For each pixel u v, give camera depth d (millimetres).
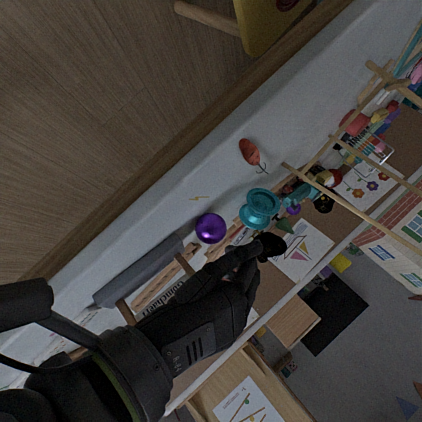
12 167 698
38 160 735
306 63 240
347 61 290
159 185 239
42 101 631
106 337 153
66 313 266
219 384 924
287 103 263
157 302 293
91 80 674
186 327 167
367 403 2201
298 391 2341
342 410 2227
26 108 618
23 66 555
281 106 258
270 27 546
